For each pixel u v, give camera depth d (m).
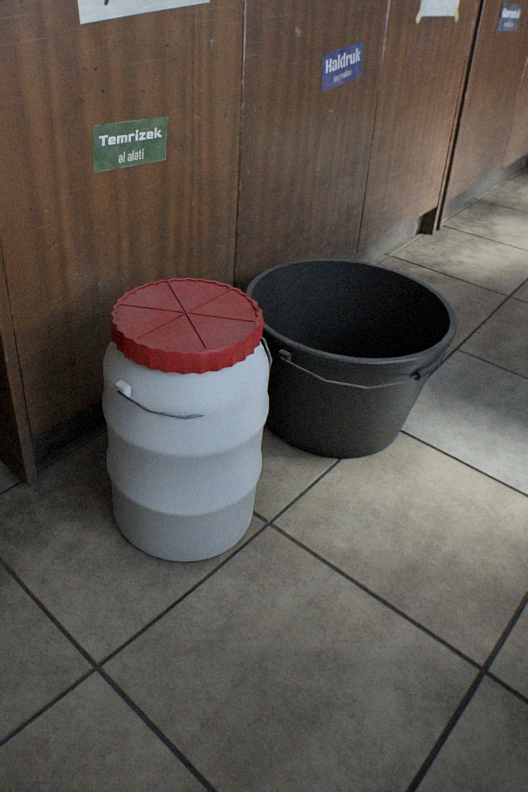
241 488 0.795
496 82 1.689
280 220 1.176
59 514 0.932
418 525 0.865
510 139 1.958
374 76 1.216
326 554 0.836
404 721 0.632
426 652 0.698
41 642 0.748
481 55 1.548
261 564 0.831
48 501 0.956
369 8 1.115
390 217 1.512
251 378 0.718
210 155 0.972
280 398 0.989
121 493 0.824
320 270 1.125
